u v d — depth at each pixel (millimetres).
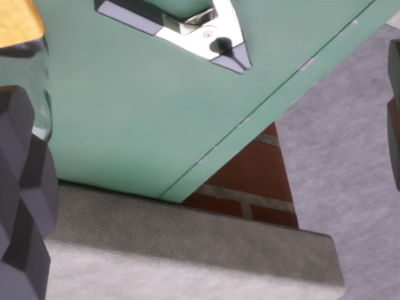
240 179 751
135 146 582
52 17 460
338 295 714
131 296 651
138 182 624
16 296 80
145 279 628
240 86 540
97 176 608
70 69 501
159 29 460
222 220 672
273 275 672
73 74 505
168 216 641
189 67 515
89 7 458
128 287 636
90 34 477
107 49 490
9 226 74
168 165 610
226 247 658
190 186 640
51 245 567
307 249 712
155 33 463
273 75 535
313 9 486
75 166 593
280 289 683
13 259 77
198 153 601
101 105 536
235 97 549
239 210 728
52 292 624
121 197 624
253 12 481
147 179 622
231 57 492
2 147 79
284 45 510
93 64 500
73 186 604
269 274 670
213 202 714
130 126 560
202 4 469
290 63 527
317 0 480
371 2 490
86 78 510
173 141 583
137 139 575
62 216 583
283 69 531
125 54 496
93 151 580
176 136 579
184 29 481
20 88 82
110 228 602
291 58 522
